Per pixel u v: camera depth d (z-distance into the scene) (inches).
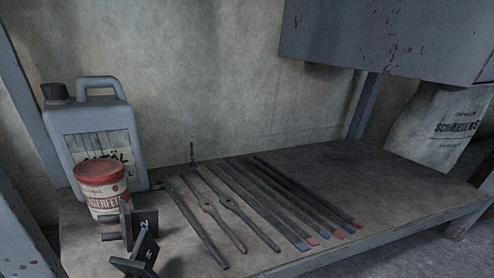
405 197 28.31
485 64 14.64
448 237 33.75
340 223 23.66
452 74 15.84
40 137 24.48
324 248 21.44
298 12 24.20
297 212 24.64
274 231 23.05
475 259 30.86
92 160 22.08
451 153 40.88
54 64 24.19
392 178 31.85
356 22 19.90
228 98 32.90
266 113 36.45
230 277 18.72
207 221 23.96
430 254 31.37
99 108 21.12
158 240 21.69
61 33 23.10
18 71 21.04
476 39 14.50
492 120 62.90
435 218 26.24
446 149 40.08
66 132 21.00
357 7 19.52
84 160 22.88
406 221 24.76
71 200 26.13
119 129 22.45
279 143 40.71
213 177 30.86
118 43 25.12
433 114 37.49
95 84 21.61
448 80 16.09
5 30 19.58
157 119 30.99
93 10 23.01
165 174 31.15
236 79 31.83
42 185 30.39
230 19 27.64
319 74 36.02
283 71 33.63
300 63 33.89
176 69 28.51
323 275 28.28
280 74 33.72
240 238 22.17
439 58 16.16
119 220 19.04
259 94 34.26
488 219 37.55
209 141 35.58
